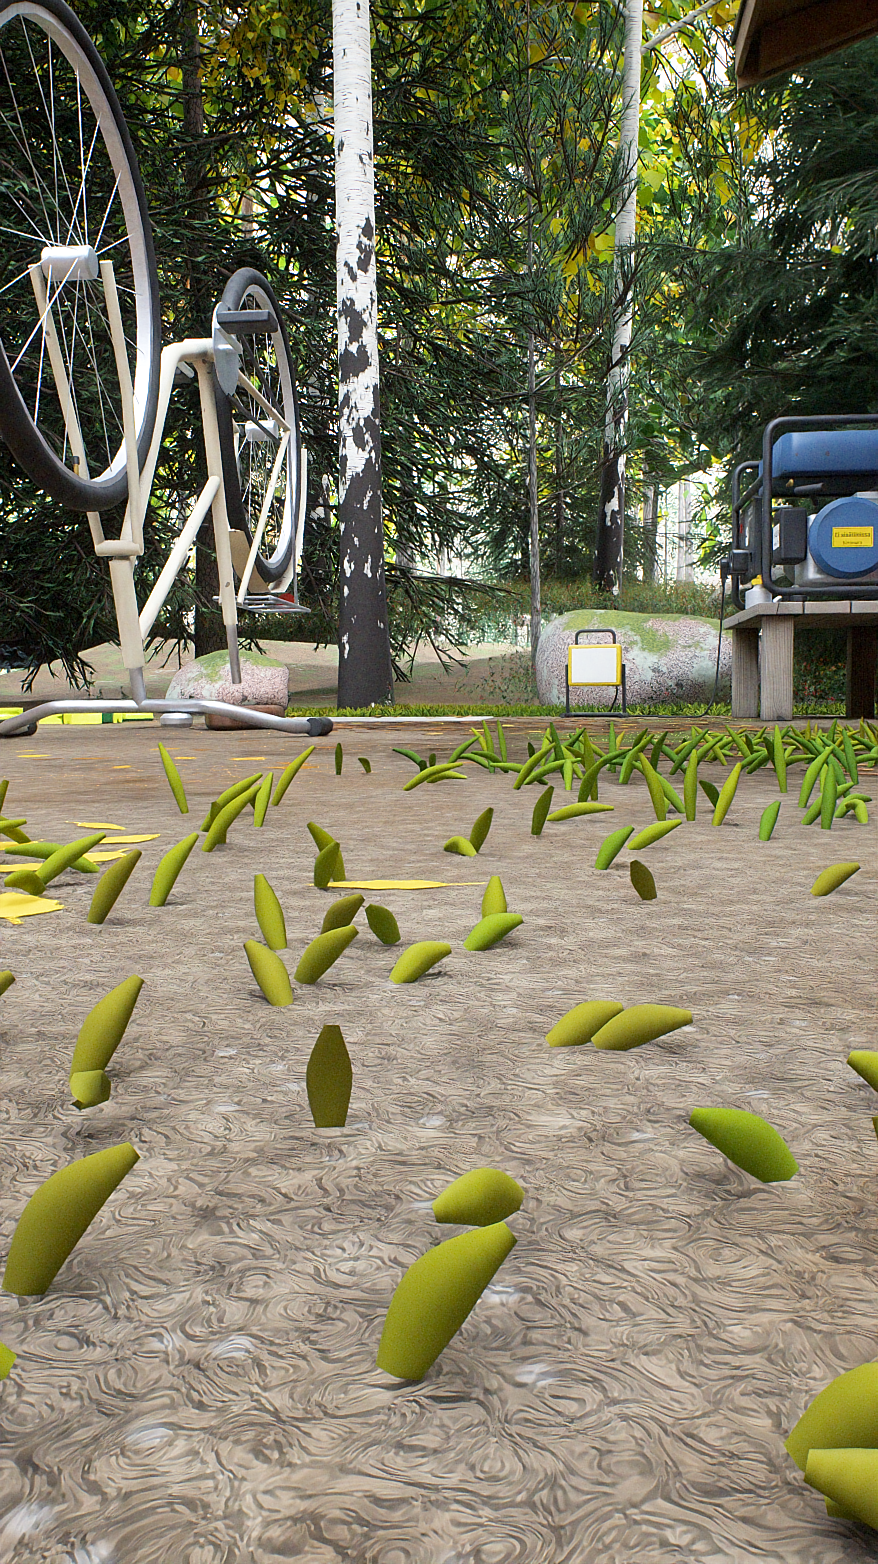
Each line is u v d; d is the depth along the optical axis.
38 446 1.555
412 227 10.113
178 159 11.744
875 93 6.436
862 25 4.027
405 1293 0.106
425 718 3.677
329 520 14.534
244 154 7.942
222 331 2.177
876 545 3.106
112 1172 0.121
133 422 1.800
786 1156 0.148
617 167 8.764
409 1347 0.106
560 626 5.527
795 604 3.055
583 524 17.097
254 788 0.483
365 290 5.740
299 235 8.911
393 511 9.663
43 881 0.388
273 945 0.290
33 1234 0.121
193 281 8.490
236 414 9.348
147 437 1.961
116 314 1.722
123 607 1.900
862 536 3.108
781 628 3.087
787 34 4.053
